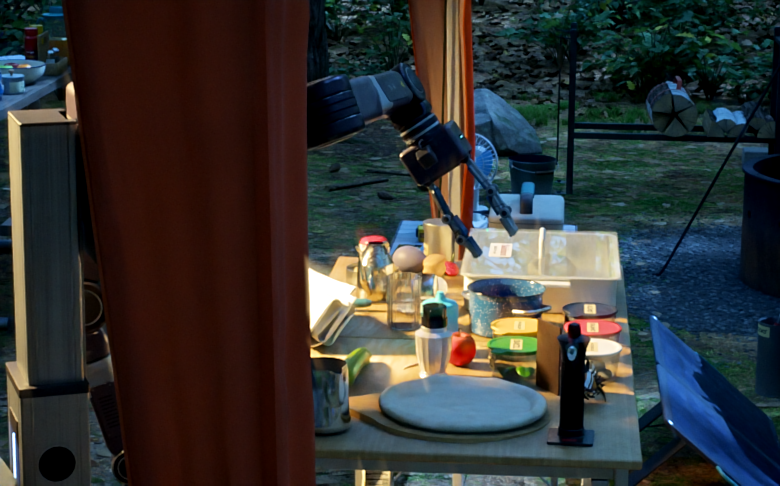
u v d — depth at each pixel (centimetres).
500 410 323.3
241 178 165.5
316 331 359.0
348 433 314.8
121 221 165.0
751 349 679.7
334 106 274.2
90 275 345.2
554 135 1101.4
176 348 168.4
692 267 796.2
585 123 960.8
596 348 344.2
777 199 745.4
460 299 399.0
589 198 930.5
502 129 1031.4
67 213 313.7
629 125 959.4
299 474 176.7
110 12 162.4
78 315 317.8
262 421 171.0
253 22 163.3
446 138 304.7
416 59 472.3
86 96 162.6
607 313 367.6
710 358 668.9
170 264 166.9
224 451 168.8
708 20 1545.3
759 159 789.1
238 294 166.9
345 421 314.1
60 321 317.1
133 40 163.1
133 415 167.5
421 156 300.2
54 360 318.1
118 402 168.2
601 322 361.3
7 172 975.7
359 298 388.7
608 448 309.2
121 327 166.1
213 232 164.5
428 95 476.1
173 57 163.4
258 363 169.8
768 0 1760.8
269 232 166.8
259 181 166.1
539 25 1339.0
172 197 165.7
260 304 168.7
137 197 165.7
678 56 1230.2
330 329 359.6
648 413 565.2
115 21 162.7
